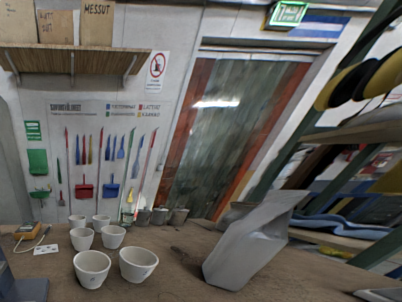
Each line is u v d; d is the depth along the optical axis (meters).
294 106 1.567
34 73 1.275
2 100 1.271
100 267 0.321
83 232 0.470
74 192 1.898
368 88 0.323
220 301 0.259
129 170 1.790
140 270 0.266
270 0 1.109
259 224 0.218
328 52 1.351
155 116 1.502
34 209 2.005
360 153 0.529
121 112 1.464
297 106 1.551
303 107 1.560
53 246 0.470
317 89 1.481
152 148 1.617
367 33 0.330
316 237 0.448
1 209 1.537
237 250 0.244
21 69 1.217
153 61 1.284
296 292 0.276
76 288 0.294
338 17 1.217
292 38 1.267
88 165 1.724
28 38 1.000
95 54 1.079
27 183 1.801
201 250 0.435
